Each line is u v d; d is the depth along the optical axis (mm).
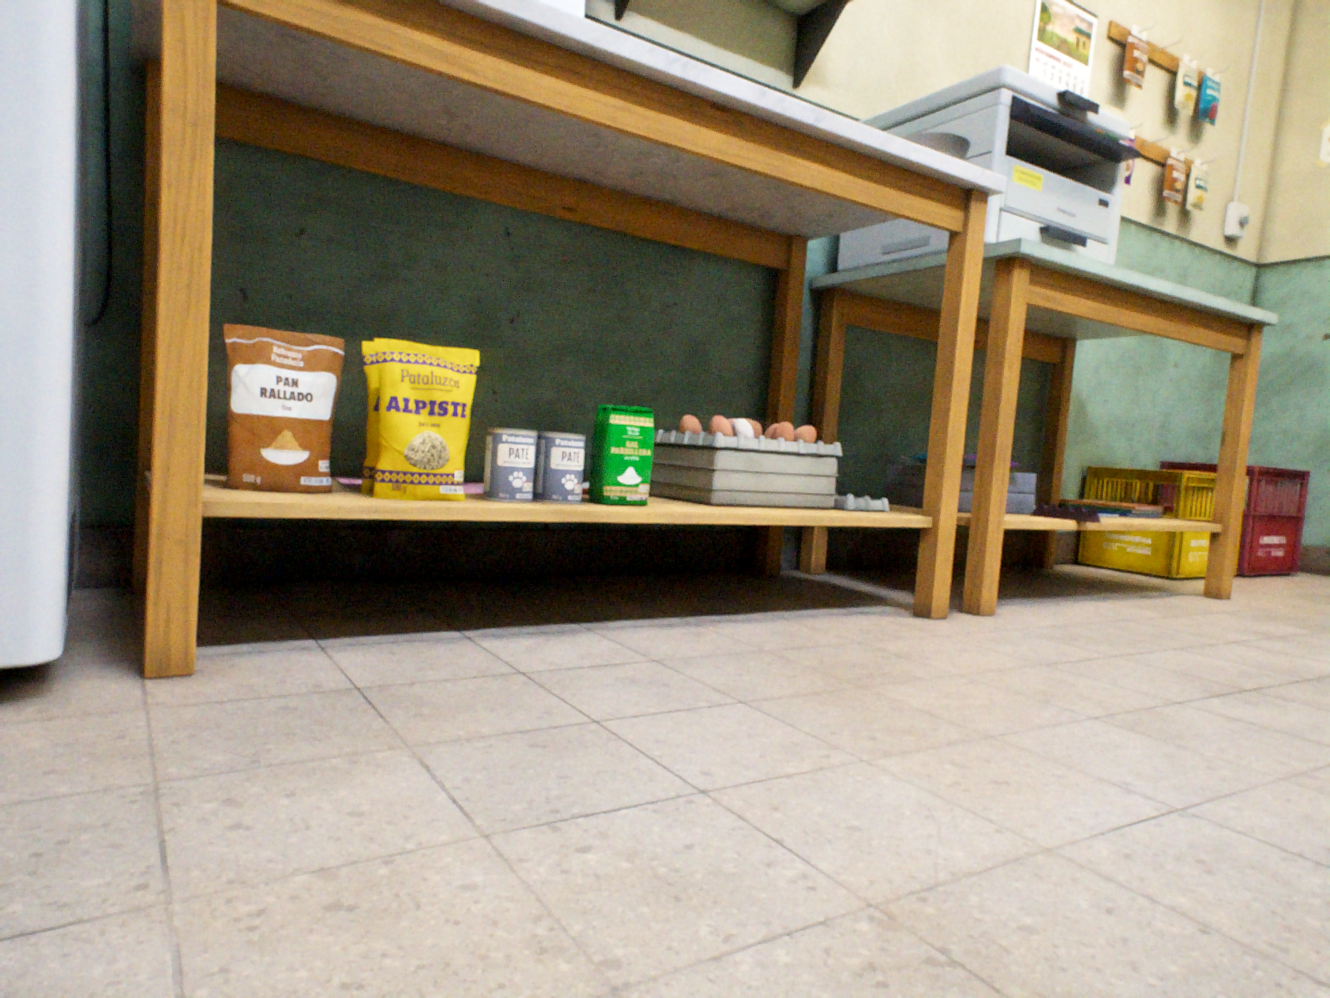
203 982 461
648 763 809
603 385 1897
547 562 1856
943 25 2369
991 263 1791
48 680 937
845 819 718
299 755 772
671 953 512
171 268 938
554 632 1324
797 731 936
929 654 1367
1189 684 1306
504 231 1742
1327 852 739
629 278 1909
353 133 1514
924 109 1930
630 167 1648
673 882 594
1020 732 996
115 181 1390
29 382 826
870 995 488
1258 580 2876
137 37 1263
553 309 1816
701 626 1449
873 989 494
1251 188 3346
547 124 1458
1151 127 2950
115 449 1420
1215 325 2181
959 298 1644
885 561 2435
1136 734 1027
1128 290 1964
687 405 2024
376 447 1233
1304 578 3062
